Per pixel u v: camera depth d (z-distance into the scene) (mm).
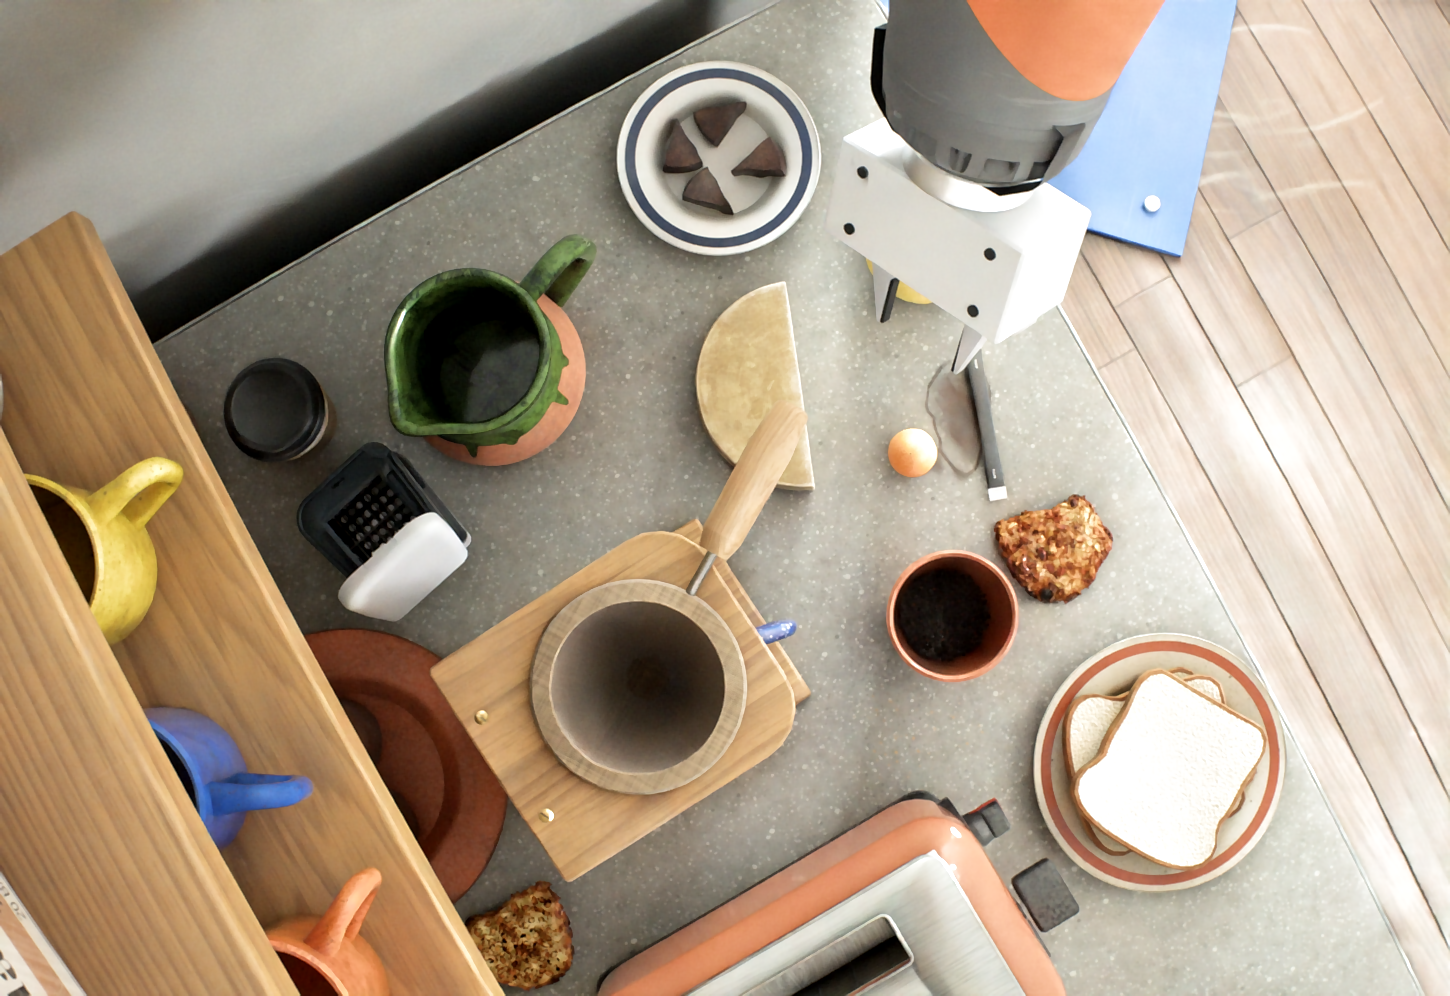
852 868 1121
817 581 1298
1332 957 1283
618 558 994
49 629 595
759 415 1274
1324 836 1287
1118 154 2222
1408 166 2233
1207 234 2231
